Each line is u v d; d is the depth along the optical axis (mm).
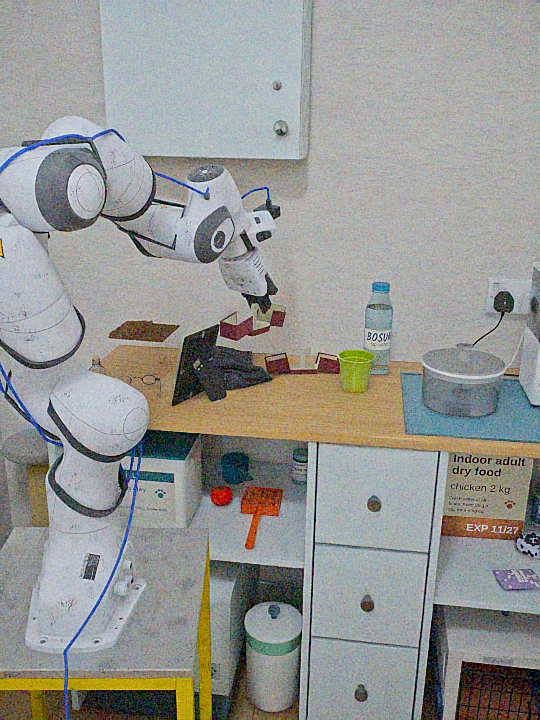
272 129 1627
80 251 2007
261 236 1384
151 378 1814
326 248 1907
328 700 1762
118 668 1027
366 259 1901
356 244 1892
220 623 1729
